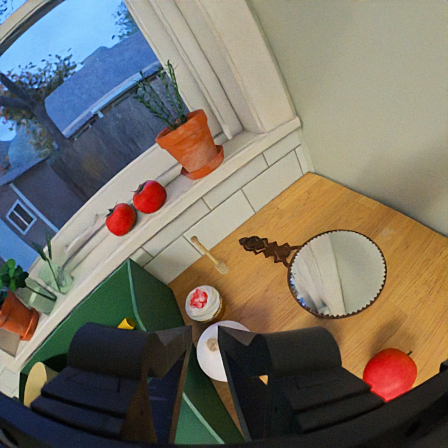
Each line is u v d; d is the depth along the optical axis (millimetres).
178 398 65
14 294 299
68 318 322
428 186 274
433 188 267
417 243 290
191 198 388
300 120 446
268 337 50
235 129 466
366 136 325
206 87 388
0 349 248
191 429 225
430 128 213
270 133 411
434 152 230
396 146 284
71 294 332
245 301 356
